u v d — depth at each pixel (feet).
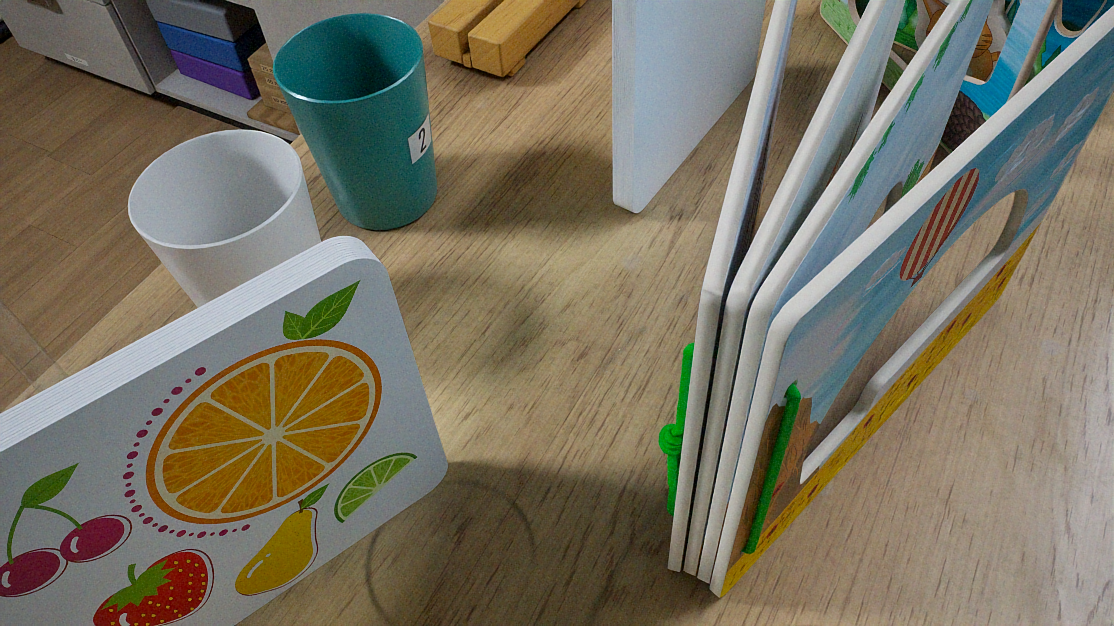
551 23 1.893
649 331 1.410
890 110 0.819
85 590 0.916
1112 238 1.484
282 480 1.012
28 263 5.931
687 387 0.851
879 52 1.073
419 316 1.453
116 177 6.443
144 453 0.847
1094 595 1.110
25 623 0.890
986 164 0.826
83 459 0.803
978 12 1.037
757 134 0.807
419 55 1.384
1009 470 1.225
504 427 1.310
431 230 1.578
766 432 0.800
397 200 1.525
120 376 0.784
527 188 1.634
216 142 1.298
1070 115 0.980
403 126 1.411
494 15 1.803
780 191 0.759
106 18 6.164
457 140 1.731
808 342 0.728
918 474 1.228
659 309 1.437
